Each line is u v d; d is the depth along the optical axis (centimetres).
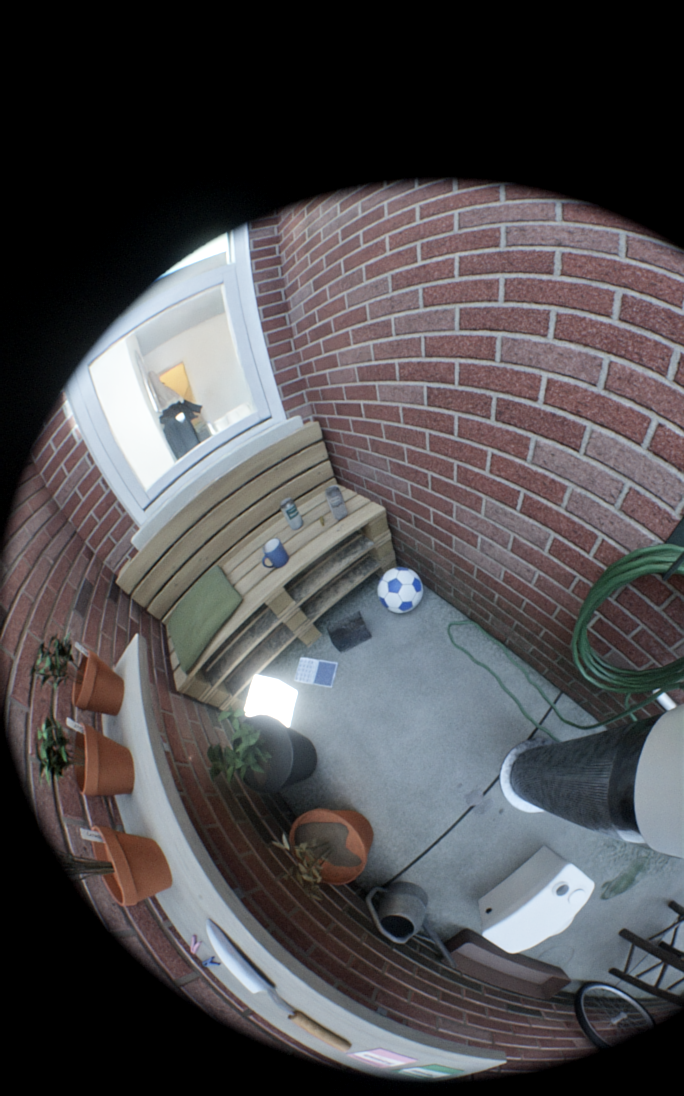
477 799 86.7
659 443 26.0
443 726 101.5
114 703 22.2
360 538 114.9
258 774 68.1
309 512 106.0
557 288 12.7
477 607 113.9
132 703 25.0
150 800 17.1
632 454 31.6
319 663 115.2
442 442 61.5
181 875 12.0
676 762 18.3
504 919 42.5
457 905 63.4
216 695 82.9
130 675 27.9
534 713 102.9
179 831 16.3
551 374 29.8
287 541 97.8
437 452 65.7
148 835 13.3
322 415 84.8
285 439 80.0
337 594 117.0
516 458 51.0
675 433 22.2
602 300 10.7
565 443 40.0
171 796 19.8
